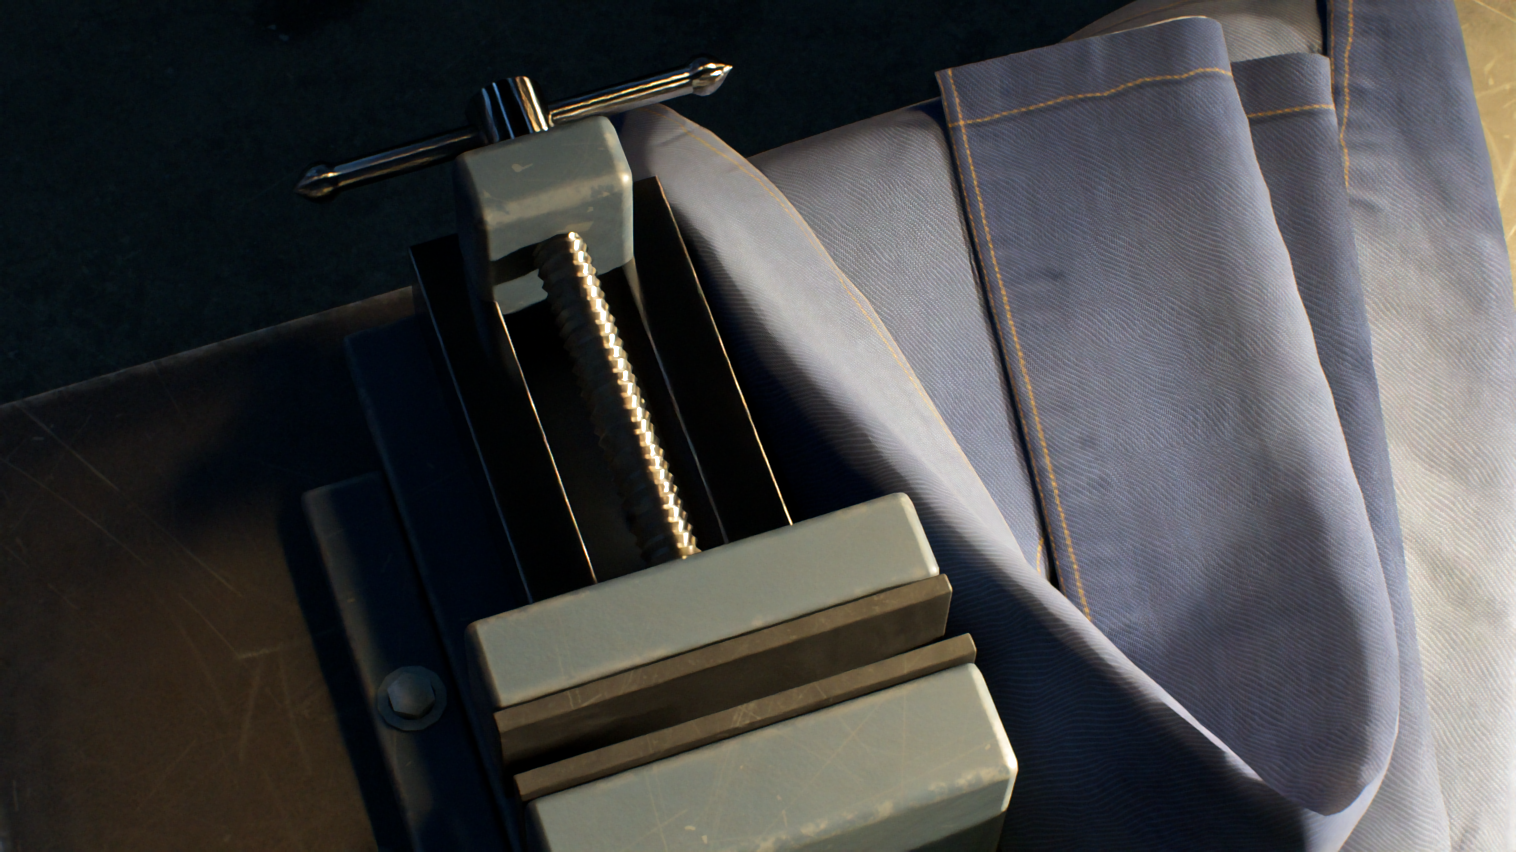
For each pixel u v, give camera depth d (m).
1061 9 2.157
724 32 2.142
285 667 0.996
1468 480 1.025
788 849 0.876
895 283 1.049
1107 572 1.008
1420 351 1.046
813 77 2.129
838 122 2.115
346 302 2.050
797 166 1.075
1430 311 1.052
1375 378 1.032
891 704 0.891
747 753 0.884
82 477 1.022
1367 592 0.984
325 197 0.984
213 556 1.012
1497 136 1.089
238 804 0.977
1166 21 1.086
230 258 2.061
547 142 0.966
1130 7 1.147
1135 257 1.052
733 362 1.001
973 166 1.071
